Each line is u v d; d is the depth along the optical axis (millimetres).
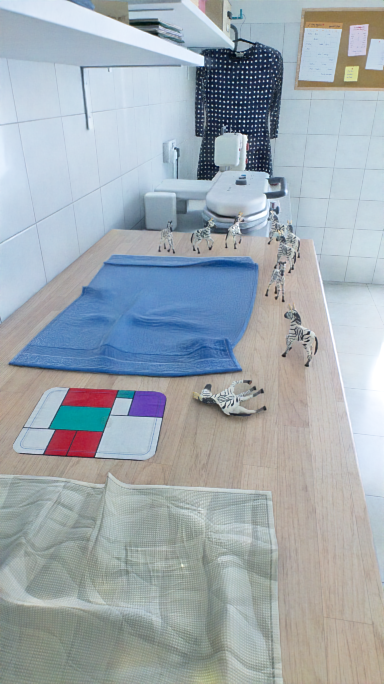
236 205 1346
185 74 2277
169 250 1180
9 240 856
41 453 543
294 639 358
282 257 1167
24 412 613
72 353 740
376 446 1757
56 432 576
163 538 439
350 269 3185
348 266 3176
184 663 339
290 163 2889
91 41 527
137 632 348
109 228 1392
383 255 3091
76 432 576
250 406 624
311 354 727
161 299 926
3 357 738
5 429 582
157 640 346
